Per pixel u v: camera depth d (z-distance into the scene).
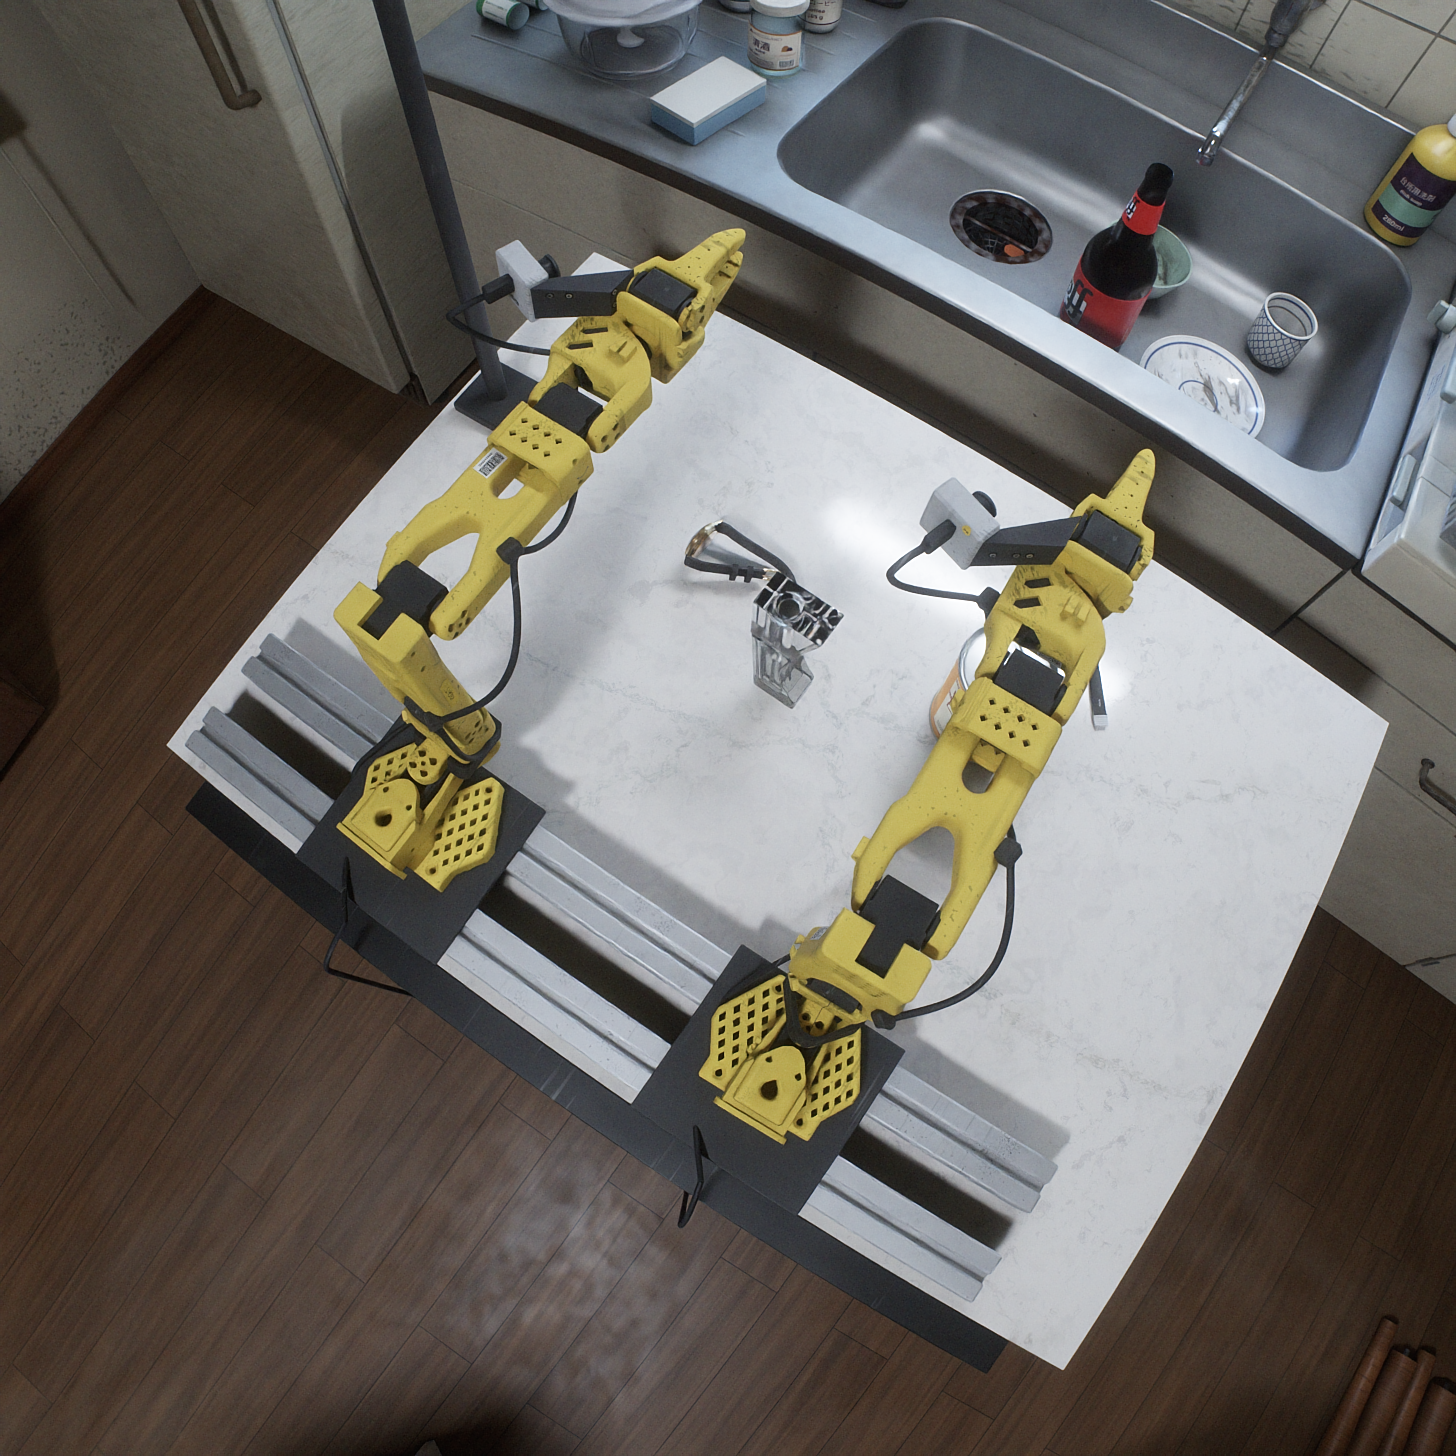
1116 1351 1.388
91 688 1.725
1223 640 0.845
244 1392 1.369
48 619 1.769
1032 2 1.106
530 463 0.557
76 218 1.559
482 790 0.744
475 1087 1.526
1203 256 1.183
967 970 0.766
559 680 0.836
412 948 0.727
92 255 1.641
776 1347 1.406
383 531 0.879
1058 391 0.993
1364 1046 1.521
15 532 1.830
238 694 0.835
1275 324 1.079
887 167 1.238
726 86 1.017
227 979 1.572
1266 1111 1.495
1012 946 0.770
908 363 1.102
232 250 1.596
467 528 0.569
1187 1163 0.717
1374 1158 1.462
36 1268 1.416
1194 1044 0.745
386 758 0.751
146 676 1.731
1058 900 0.780
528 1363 1.397
